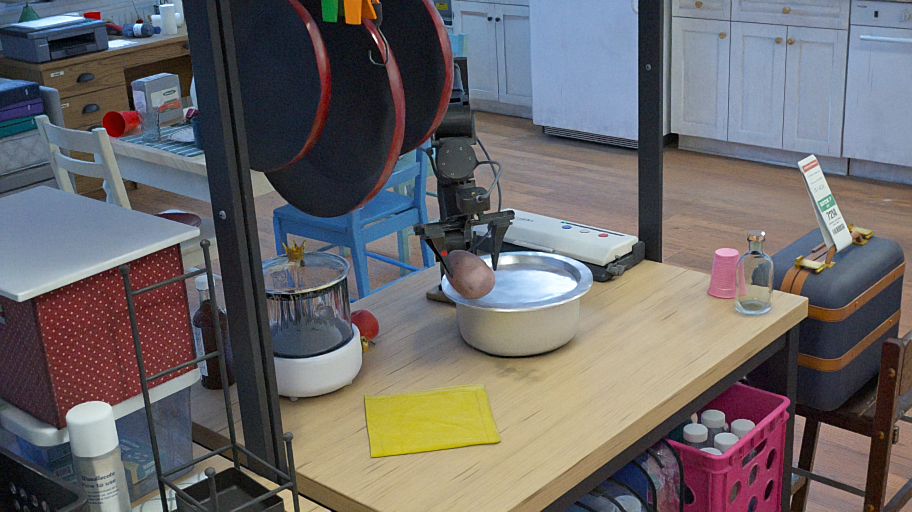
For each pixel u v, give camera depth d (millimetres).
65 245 1525
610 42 6118
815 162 2336
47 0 6302
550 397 1879
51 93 5335
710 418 2225
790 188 5605
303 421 1852
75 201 1703
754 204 5419
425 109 1814
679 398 1886
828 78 5568
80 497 1383
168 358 1616
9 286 1398
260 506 1581
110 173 3699
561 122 6501
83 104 5861
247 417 1687
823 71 5568
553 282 2070
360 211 4218
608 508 1919
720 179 5797
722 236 5054
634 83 6096
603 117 6297
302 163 1834
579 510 1970
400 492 1643
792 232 5050
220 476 1612
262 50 1686
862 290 2280
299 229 4232
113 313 1535
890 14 5266
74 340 1497
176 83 4372
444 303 2261
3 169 5257
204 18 1465
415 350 2072
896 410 2345
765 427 2131
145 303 1568
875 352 2402
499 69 7106
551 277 2093
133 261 1540
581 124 6411
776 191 5575
